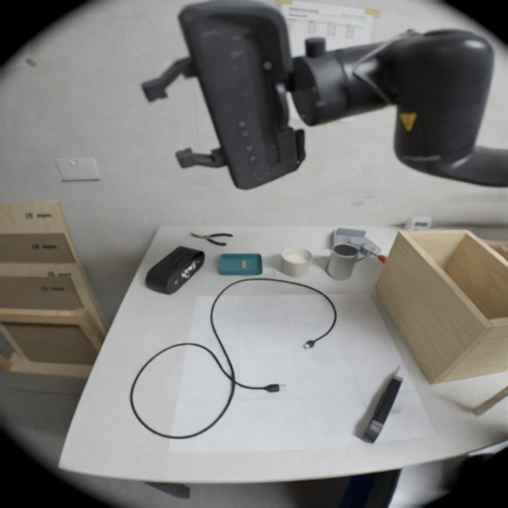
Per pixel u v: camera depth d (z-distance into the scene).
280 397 0.456
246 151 0.287
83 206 0.867
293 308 0.631
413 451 0.379
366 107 0.266
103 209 0.879
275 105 0.254
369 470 0.359
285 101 0.241
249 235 0.892
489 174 0.227
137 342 0.539
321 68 0.232
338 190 0.880
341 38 0.608
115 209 0.882
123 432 0.393
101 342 1.012
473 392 0.459
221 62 0.208
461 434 0.395
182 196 0.866
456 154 0.236
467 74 0.182
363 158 0.816
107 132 0.726
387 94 0.233
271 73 0.227
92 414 0.412
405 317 0.563
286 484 0.885
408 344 0.551
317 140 0.775
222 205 0.894
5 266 0.923
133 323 0.578
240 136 0.270
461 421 0.415
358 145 0.789
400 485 0.424
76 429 0.387
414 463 0.364
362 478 0.744
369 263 0.785
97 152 0.759
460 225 0.994
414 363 0.516
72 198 0.846
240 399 0.451
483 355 0.422
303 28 0.592
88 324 0.930
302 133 0.303
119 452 0.366
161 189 0.847
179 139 0.754
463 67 0.178
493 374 0.488
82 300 1.027
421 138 0.235
